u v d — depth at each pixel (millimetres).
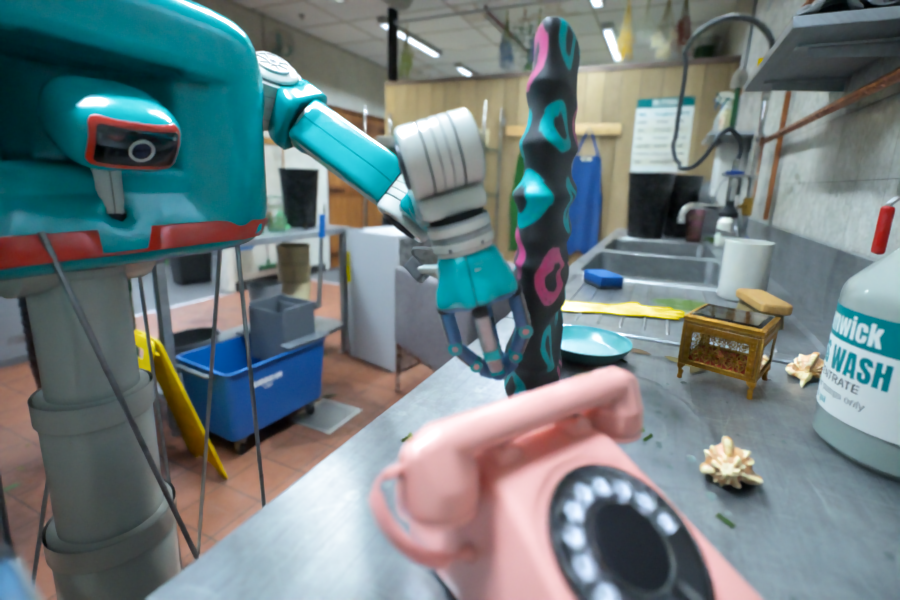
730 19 1636
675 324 946
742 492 413
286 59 4827
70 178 451
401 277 2332
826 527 373
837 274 930
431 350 2141
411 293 2252
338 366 2864
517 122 3882
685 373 677
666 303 1092
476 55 5710
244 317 651
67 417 515
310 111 681
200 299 4275
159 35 476
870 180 860
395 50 4326
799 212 1285
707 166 3335
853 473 447
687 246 2355
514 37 3794
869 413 443
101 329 529
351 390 2545
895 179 766
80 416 520
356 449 459
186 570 312
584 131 3643
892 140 795
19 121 476
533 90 428
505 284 399
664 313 1002
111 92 434
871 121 890
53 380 519
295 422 2189
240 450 1912
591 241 3755
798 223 1280
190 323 3588
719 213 1645
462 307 397
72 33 407
